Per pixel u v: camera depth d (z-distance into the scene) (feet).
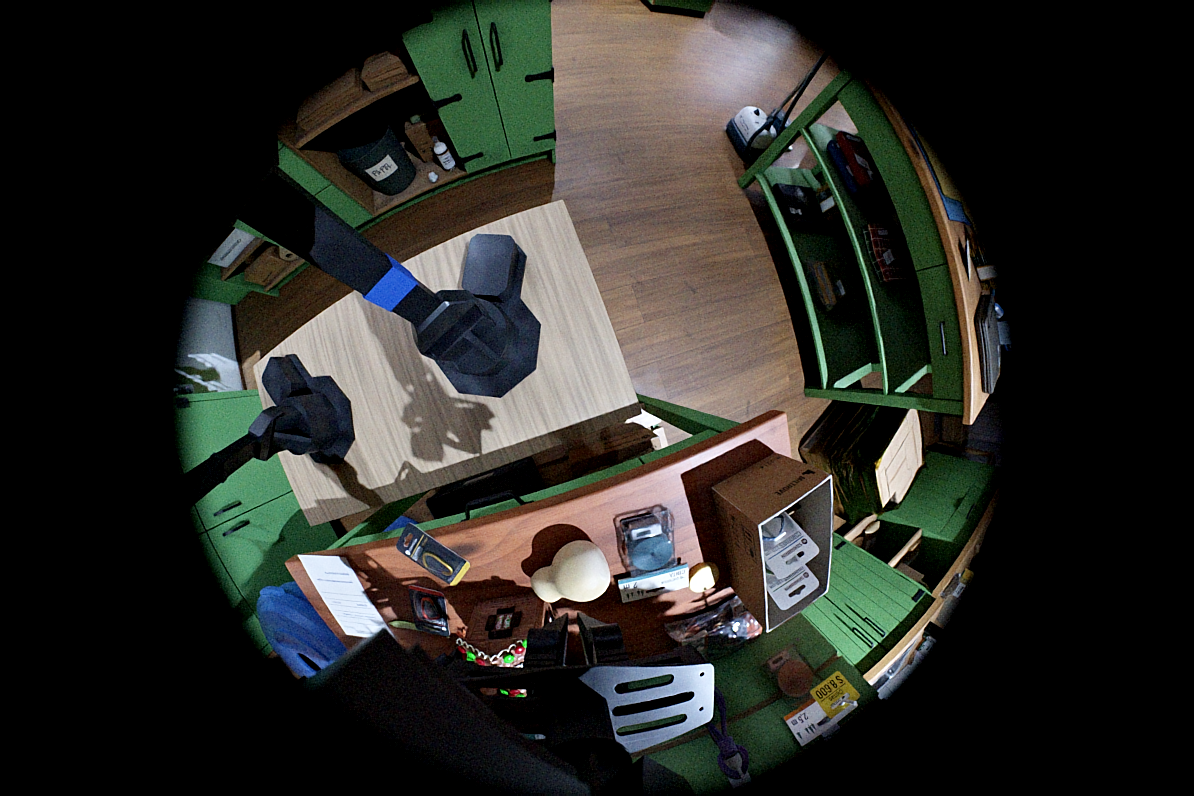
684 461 1.066
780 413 1.112
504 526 1.013
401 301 0.714
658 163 3.489
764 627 0.848
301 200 0.302
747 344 3.892
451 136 2.154
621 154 3.419
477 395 1.492
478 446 1.517
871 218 2.241
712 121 3.485
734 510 0.907
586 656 0.462
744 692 0.842
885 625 2.004
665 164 3.501
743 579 0.982
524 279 1.461
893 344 2.419
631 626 1.129
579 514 1.039
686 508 1.087
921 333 2.509
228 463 0.594
